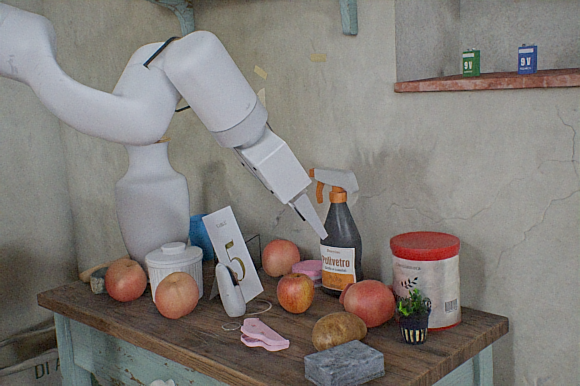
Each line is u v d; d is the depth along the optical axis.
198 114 0.815
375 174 1.273
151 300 1.305
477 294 1.168
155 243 1.363
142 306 1.276
